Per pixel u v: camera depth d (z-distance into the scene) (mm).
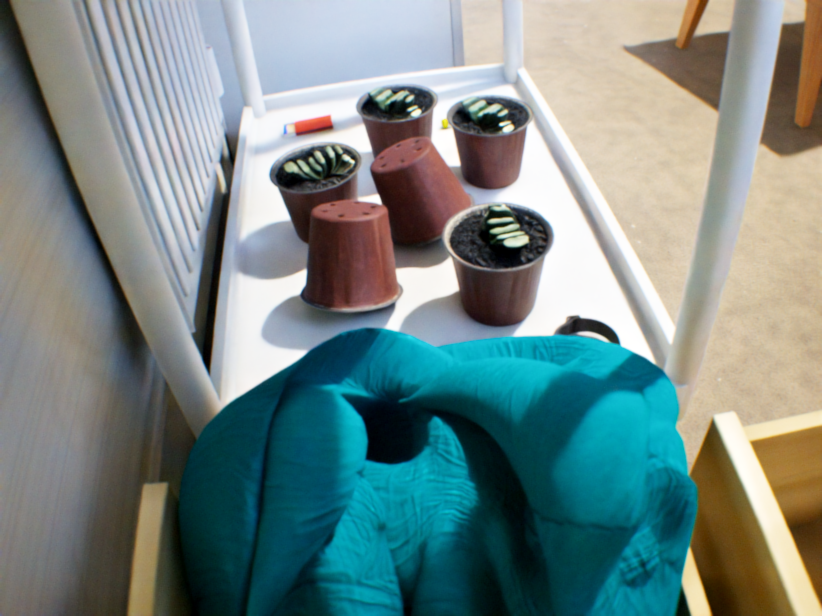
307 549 345
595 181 1025
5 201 419
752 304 819
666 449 351
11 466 385
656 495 337
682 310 515
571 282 689
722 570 417
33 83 469
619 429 326
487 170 788
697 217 948
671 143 1091
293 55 1048
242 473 364
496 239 604
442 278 709
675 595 351
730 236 449
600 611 326
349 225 615
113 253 397
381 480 402
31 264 452
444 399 422
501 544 363
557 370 387
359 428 382
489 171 788
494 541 368
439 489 386
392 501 382
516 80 1001
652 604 346
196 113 726
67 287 511
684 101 1193
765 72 361
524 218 639
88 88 329
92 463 508
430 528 366
